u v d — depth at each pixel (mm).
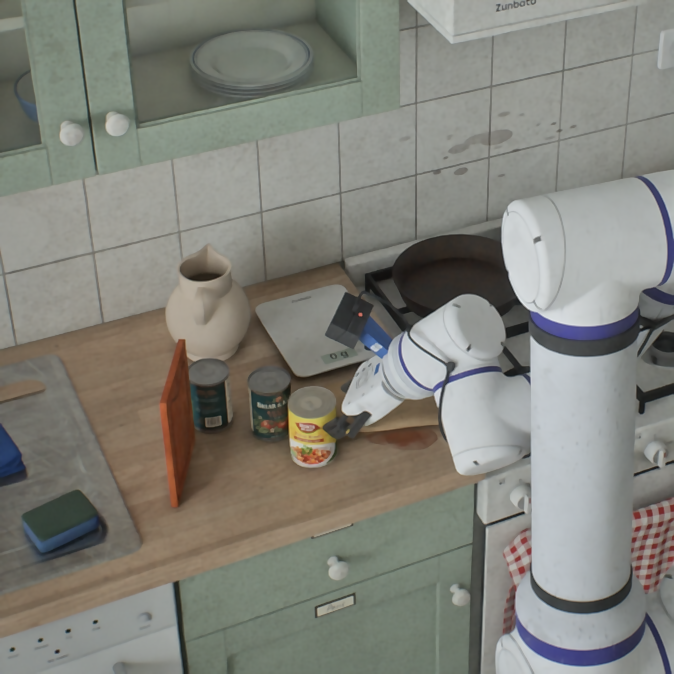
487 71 2843
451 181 2938
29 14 2068
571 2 2272
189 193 2687
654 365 2751
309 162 2768
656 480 2694
